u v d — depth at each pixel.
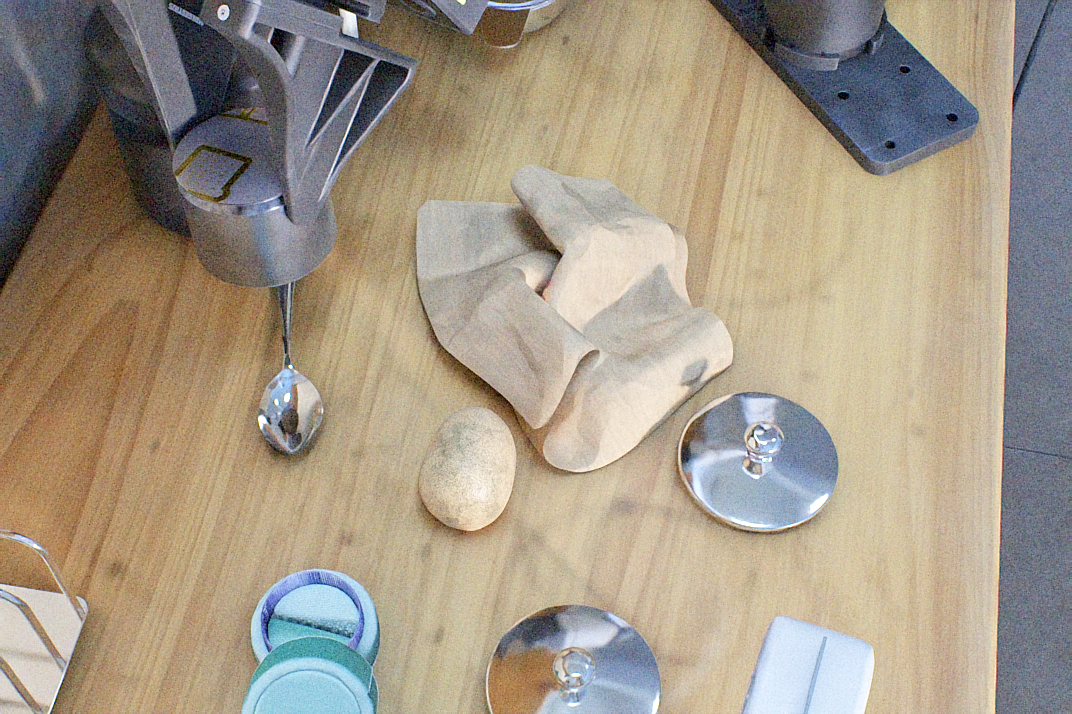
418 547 0.629
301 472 0.650
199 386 0.676
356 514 0.638
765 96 0.784
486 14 0.775
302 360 0.685
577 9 0.823
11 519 0.636
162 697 0.590
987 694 0.593
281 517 0.637
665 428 0.664
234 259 0.599
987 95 0.785
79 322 0.697
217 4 0.490
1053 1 0.872
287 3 0.496
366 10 0.564
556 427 0.657
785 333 0.695
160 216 0.721
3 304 0.703
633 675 0.585
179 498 0.643
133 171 0.706
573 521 0.637
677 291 0.702
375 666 0.598
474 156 0.759
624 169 0.754
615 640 0.594
